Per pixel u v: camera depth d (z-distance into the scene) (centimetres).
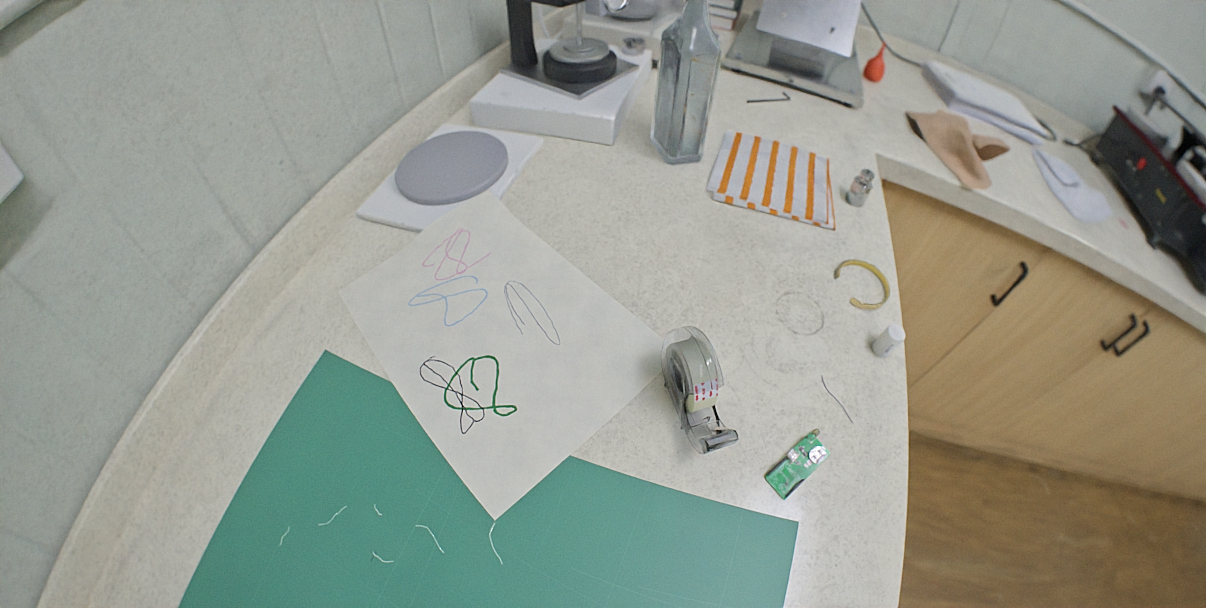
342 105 43.4
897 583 25.6
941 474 114.1
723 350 38.8
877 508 29.6
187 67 23.9
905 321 90.6
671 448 33.1
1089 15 61.4
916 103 78.1
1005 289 72.4
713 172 54.4
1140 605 68.4
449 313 40.2
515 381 36.2
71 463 18.4
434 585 25.4
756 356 38.5
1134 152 61.2
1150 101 64.7
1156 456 83.0
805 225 49.8
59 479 17.0
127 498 23.2
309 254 43.8
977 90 79.6
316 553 25.5
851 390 36.4
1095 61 69.3
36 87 11.9
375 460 30.7
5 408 12.6
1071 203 61.0
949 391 102.7
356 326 38.7
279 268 39.9
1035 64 80.8
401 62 50.1
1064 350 75.3
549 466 31.5
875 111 72.3
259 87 32.0
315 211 43.0
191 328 31.3
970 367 92.8
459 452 31.7
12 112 10.7
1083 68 72.8
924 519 105.5
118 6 15.8
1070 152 78.8
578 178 53.3
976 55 88.5
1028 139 76.3
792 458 31.7
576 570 26.9
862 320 41.4
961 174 61.1
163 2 19.2
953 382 99.4
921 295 83.3
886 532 28.3
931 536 102.0
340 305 40.2
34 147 13.1
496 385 35.8
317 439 31.2
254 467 28.8
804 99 71.8
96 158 18.5
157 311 27.2
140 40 18.8
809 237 48.6
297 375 35.0
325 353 36.3
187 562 22.6
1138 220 63.2
